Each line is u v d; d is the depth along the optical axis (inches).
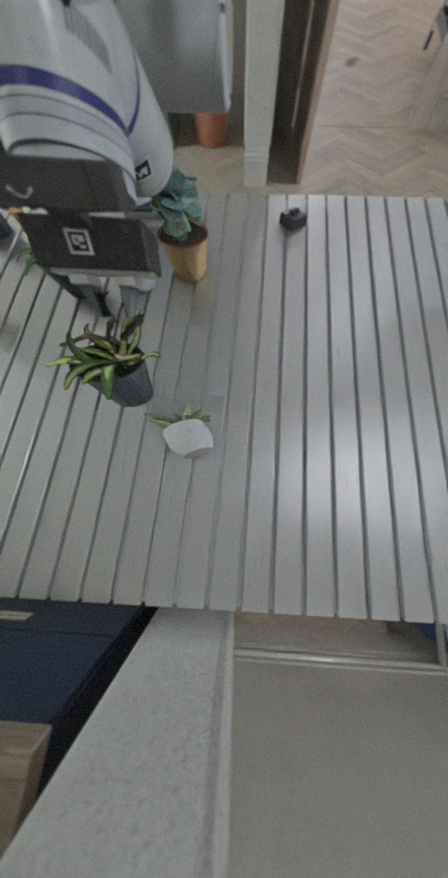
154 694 11.07
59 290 21.45
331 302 20.75
